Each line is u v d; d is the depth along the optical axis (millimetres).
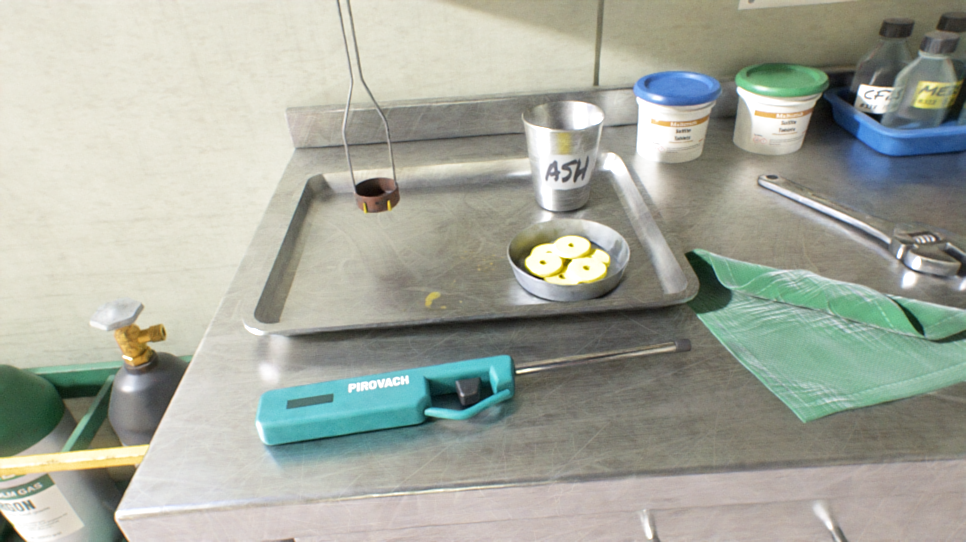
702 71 815
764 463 379
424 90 811
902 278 517
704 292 514
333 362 471
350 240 610
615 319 494
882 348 451
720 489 387
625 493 386
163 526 381
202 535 388
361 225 632
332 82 800
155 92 798
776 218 604
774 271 506
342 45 775
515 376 448
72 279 952
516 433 406
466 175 699
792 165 692
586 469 380
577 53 794
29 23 747
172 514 376
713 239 580
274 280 540
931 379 424
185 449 411
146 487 389
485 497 381
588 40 786
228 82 795
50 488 946
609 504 391
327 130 794
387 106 781
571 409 420
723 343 463
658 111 684
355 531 395
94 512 1018
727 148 737
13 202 876
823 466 379
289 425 398
